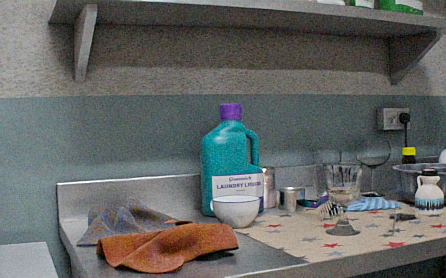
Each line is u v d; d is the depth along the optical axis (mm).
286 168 1512
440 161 1576
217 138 1276
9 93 1219
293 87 1537
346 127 1620
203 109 1425
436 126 1784
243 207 1113
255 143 1346
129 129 1345
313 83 1564
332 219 1187
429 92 1764
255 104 1488
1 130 1215
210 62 1428
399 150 1715
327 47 1581
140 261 838
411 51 1586
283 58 1519
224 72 1446
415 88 1735
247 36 1470
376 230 1063
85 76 1293
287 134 1534
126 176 1347
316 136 1576
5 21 1206
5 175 1223
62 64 1268
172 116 1391
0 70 1207
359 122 1640
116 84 1326
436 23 1426
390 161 1672
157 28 1363
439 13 1777
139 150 1358
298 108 1546
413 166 1498
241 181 1295
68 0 1033
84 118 1297
